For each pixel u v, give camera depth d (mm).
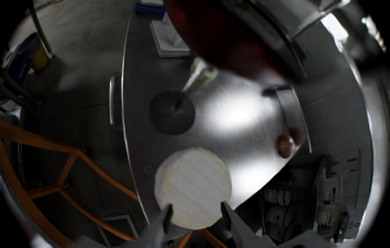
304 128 290
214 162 148
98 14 970
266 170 243
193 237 826
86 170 647
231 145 216
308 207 808
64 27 671
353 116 429
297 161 1038
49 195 379
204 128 201
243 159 220
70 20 722
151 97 176
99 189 655
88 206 559
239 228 53
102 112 824
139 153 148
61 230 310
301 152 303
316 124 820
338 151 585
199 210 121
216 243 436
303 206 876
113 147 803
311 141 881
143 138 156
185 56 224
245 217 1109
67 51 708
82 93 762
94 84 832
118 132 851
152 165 151
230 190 145
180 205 115
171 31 208
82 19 832
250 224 1108
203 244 830
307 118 911
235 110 245
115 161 781
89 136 728
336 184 365
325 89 675
